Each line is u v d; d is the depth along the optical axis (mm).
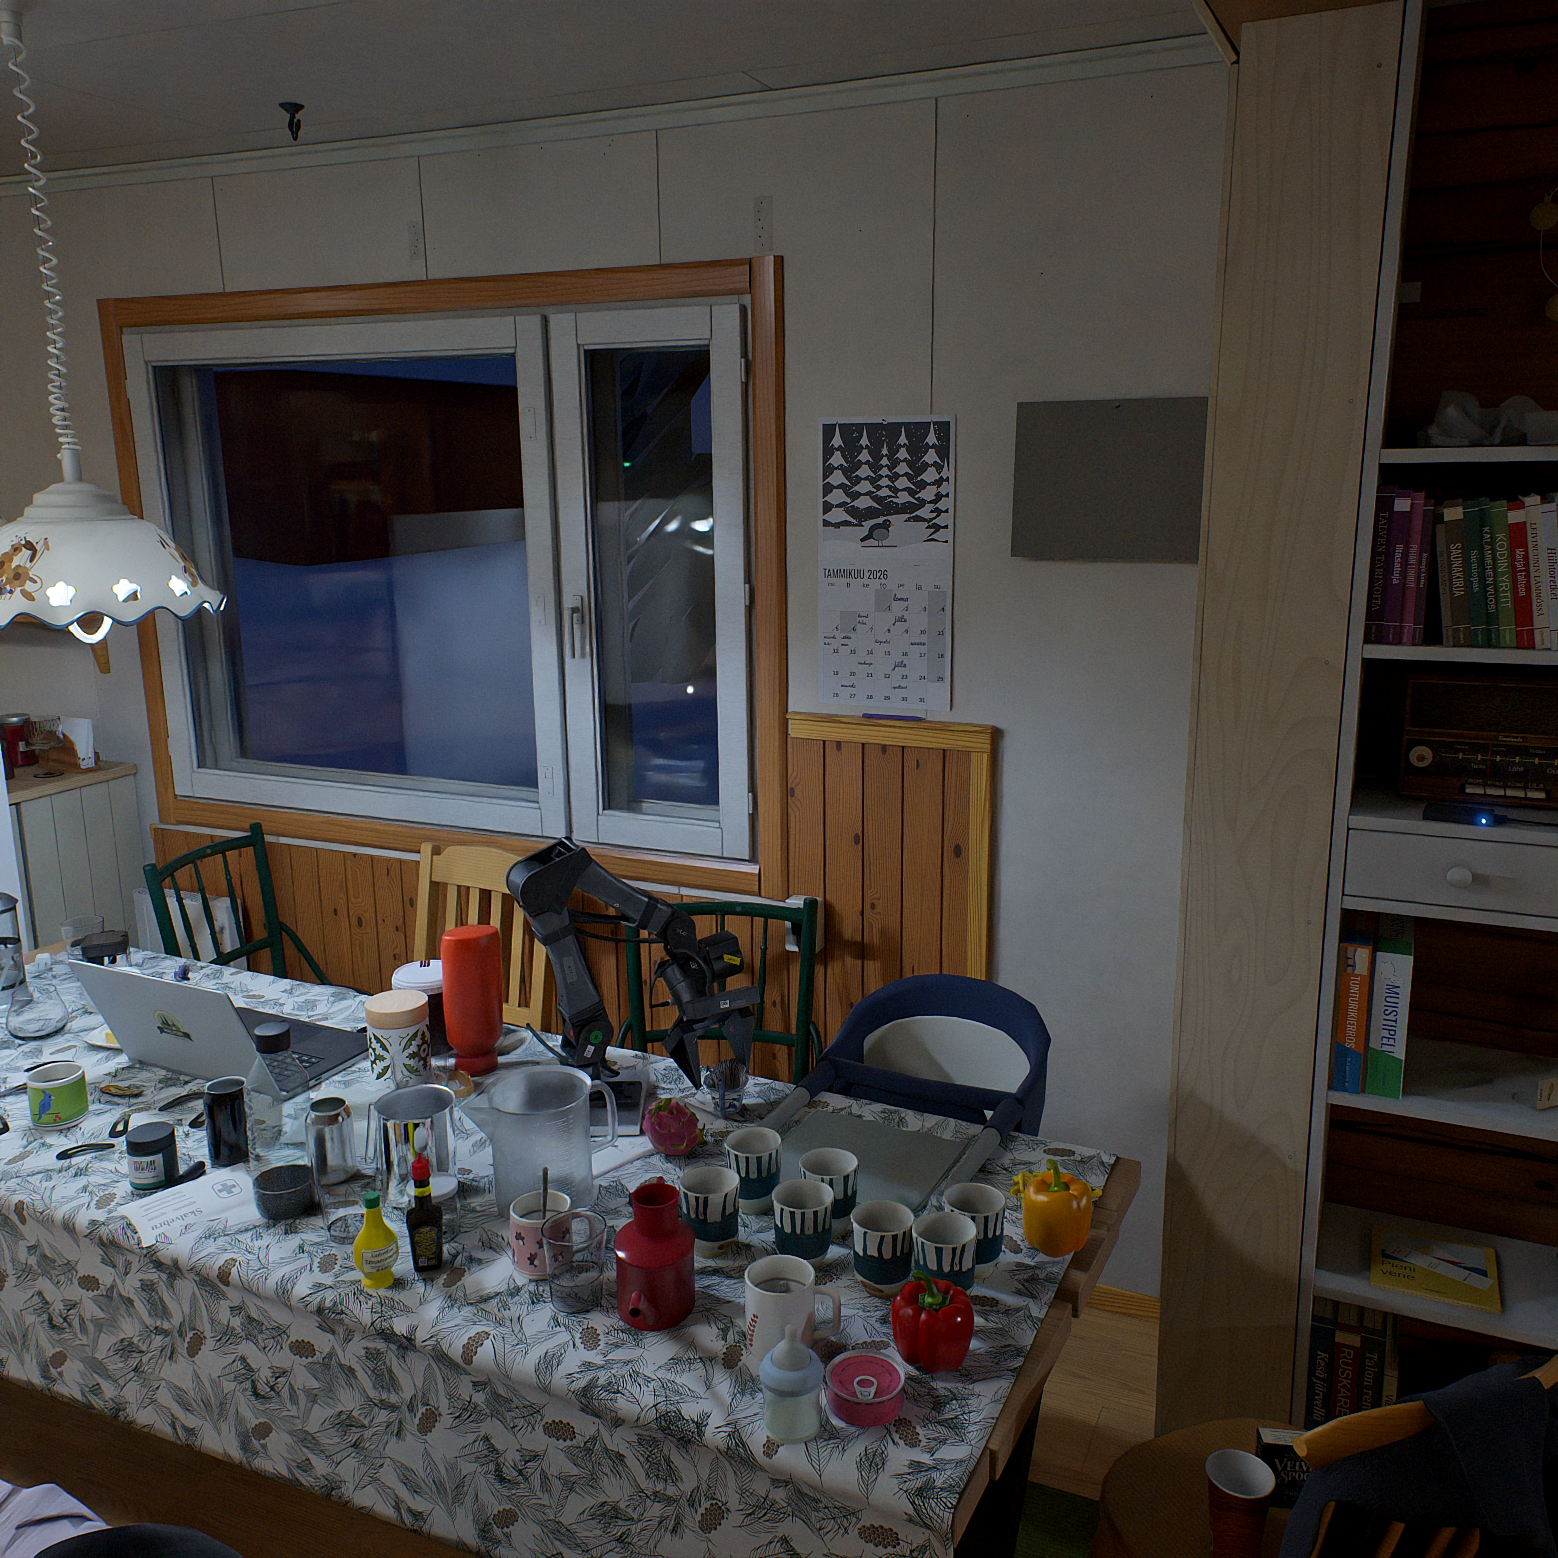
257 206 3300
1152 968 2807
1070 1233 1814
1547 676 2182
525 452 3119
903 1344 1597
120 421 3588
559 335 3025
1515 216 2198
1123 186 2531
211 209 3354
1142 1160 2900
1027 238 2615
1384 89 1963
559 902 2143
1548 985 2405
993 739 2838
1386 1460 1421
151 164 3358
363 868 3576
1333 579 2115
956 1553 1646
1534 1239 2501
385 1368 1744
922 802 2917
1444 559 2068
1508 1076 2335
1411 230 2257
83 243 3533
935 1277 1699
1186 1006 2342
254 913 3762
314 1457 1840
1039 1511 2431
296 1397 1834
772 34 2371
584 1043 2210
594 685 3183
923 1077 2492
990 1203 1820
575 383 3033
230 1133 2085
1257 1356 2421
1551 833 2073
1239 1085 2334
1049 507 2674
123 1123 2231
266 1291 1809
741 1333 1687
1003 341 2671
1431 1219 2563
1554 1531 1451
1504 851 2103
